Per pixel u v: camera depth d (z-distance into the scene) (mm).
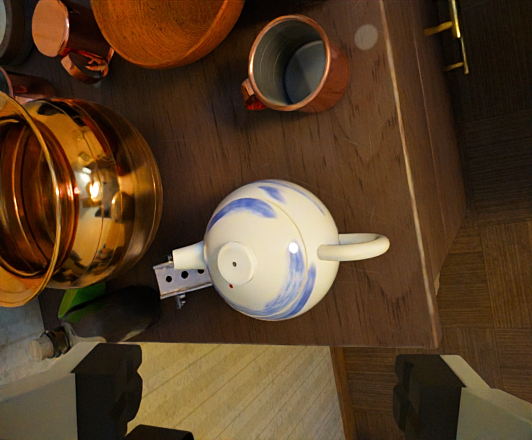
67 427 84
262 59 237
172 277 314
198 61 300
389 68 237
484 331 963
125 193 264
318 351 1036
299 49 259
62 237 250
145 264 351
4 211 327
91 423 86
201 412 635
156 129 327
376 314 258
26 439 76
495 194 918
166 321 347
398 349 1067
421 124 396
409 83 363
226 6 224
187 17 289
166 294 311
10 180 332
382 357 1091
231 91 289
